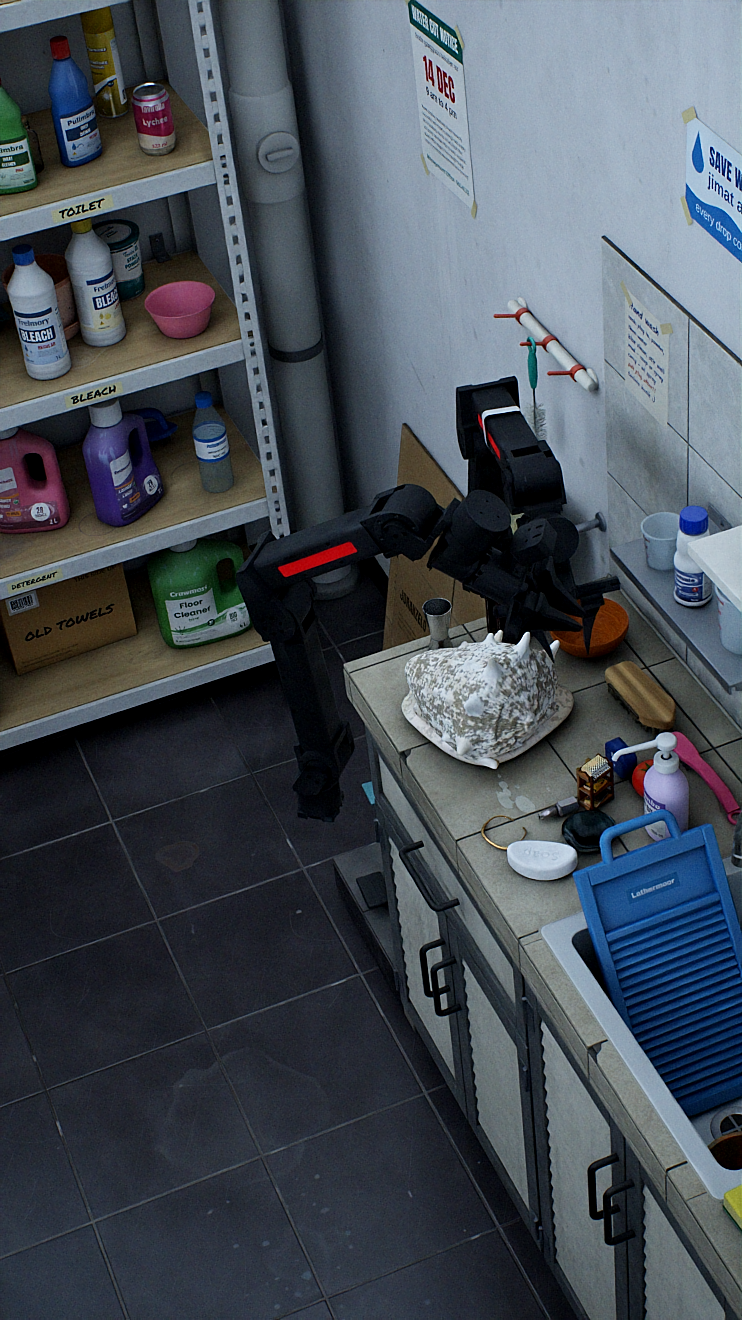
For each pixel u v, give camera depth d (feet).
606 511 10.367
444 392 12.244
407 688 10.024
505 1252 10.737
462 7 10.028
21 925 12.876
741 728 9.558
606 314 9.497
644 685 9.670
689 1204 7.632
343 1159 11.285
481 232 10.780
